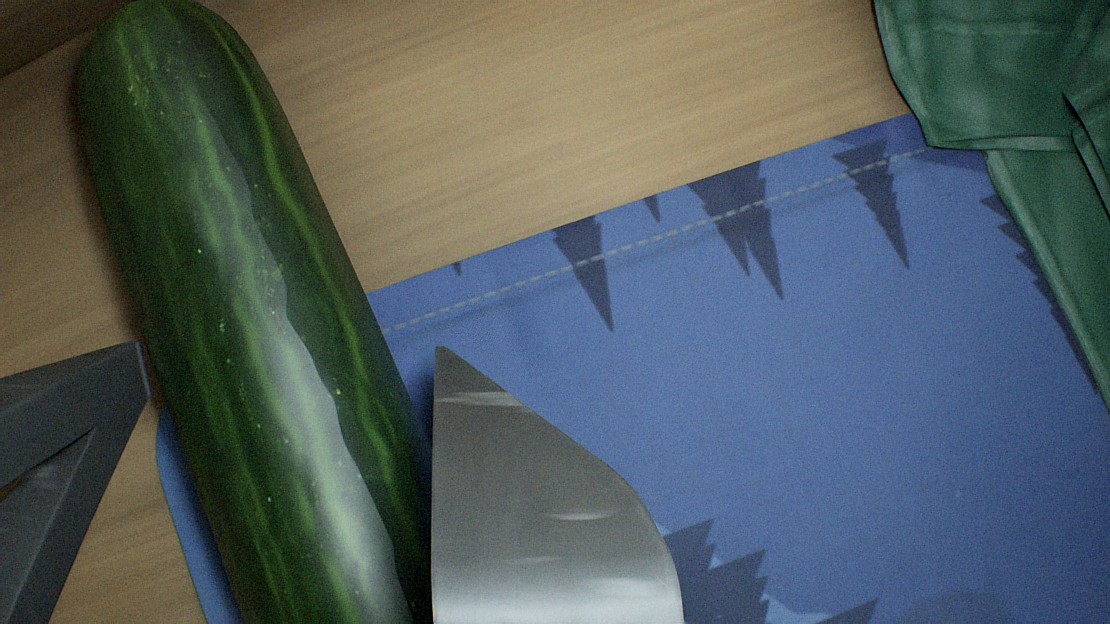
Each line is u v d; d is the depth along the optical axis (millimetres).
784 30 176
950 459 164
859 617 161
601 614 71
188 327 134
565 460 97
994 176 169
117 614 165
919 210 169
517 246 170
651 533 80
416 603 127
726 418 165
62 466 124
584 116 175
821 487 164
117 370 136
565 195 173
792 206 170
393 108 176
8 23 160
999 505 162
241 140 137
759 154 173
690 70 175
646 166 173
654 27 177
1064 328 166
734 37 176
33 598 112
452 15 178
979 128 167
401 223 173
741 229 169
